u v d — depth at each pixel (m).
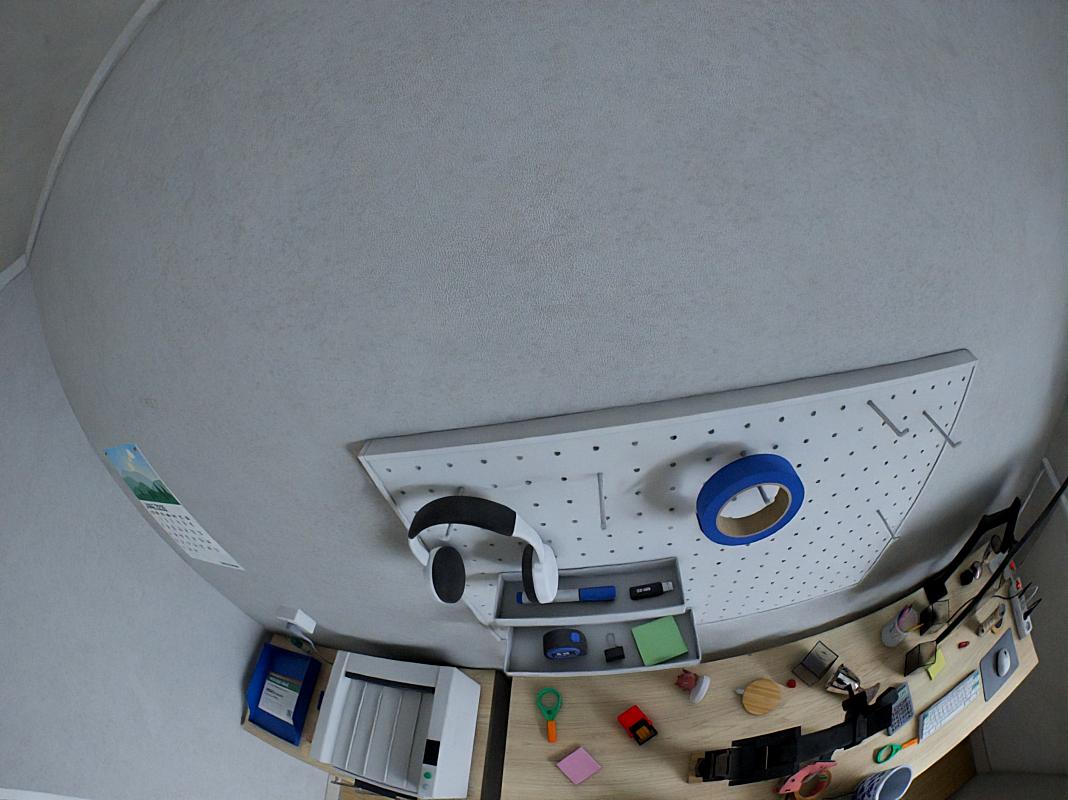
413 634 0.798
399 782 0.541
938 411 0.315
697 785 0.511
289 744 0.692
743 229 0.264
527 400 0.372
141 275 0.300
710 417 0.335
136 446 0.499
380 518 0.508
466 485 0.411
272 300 0.322
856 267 0.266
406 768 0.572
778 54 0.177
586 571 0.498
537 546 0.392
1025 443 0.368
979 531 0.458
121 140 0.186
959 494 0.452
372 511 0.500
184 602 0.766
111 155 0.192
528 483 0.405
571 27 0.190
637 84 0.211
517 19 0.187
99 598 0.419
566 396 0.367
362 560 0.592
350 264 0.301
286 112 0.221
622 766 0.608
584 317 0.320
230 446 0.454
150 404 0.426
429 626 0.749
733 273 0.286
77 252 0.261
